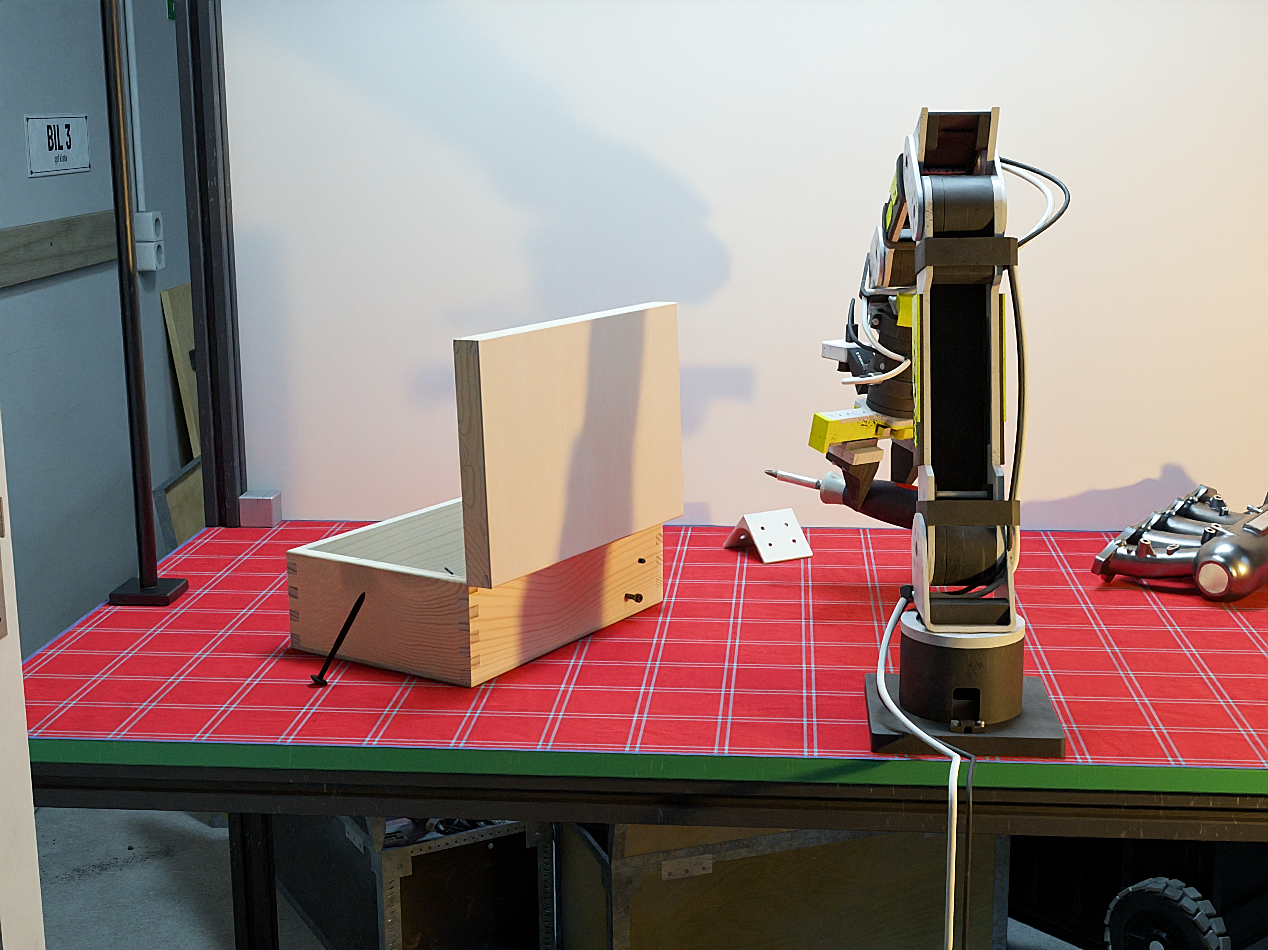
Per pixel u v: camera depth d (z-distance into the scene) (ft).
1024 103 6.168
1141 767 4.202
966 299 4.554
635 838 7.466
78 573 11.025
